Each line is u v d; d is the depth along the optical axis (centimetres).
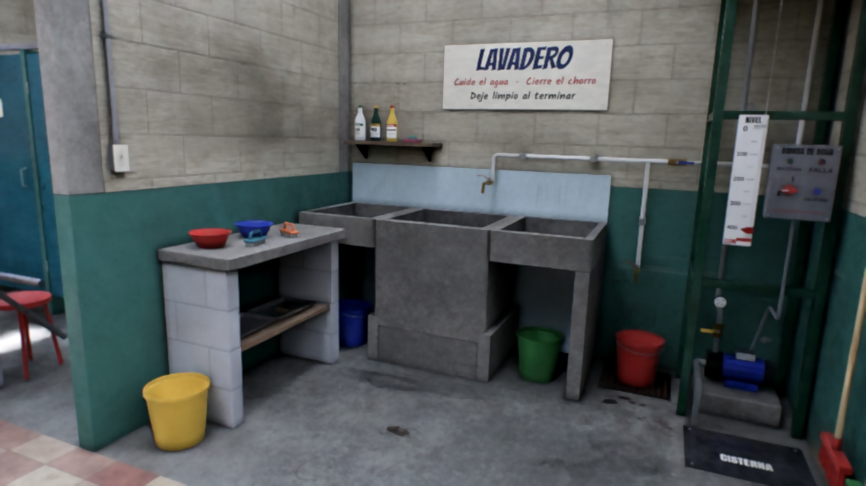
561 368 355.0
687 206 337.6
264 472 237.9
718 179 328.6
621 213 353.2
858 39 241.7
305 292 349.7
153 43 255.7
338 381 327.4
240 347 270.4
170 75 266.0
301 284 349.9
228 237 279.3
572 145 358.0
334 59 390.9
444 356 338.9
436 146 383.5
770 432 283.0
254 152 325.2
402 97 398.6
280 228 335.6
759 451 264.4
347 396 309.0
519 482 236.0
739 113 263.7
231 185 310.7
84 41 226.1
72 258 232.4
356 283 429.6
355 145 420.1
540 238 303.3
